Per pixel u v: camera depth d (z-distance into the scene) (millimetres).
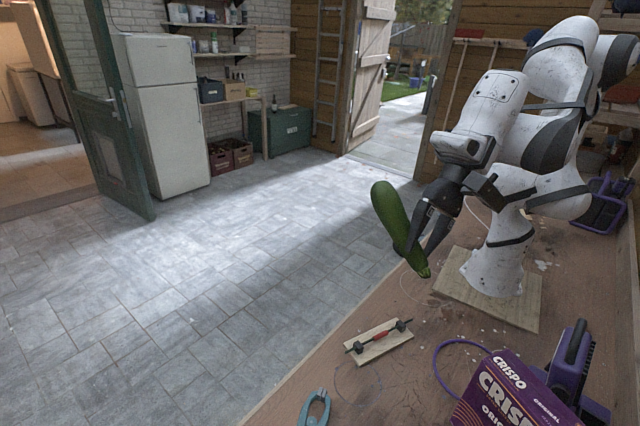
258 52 3810
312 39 4155
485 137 523
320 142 4706
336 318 2024
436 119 3507
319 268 2430
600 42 713
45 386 1568
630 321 826
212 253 2519
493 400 546
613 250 1240
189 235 2711
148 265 2360
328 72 4174
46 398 1520
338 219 3058
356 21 3690
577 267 1136
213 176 3721
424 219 536
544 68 646
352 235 2837
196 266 2378
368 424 651
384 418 663
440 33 12406
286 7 4135
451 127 3437
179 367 1688
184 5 2984
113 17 2797
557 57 632
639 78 2424
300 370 745
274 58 4020
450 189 545
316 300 2148
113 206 3051
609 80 726
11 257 2359
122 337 1826
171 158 3026
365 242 2754
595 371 782
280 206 3216
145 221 2858
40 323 1879
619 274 1074
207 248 2571
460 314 918
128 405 1511
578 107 561
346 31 3803
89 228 2723
